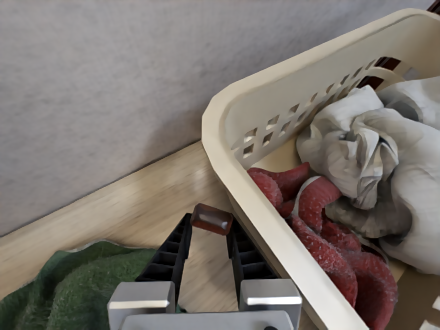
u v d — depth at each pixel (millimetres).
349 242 197
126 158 226
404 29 244
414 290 209
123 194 242
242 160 235
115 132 181
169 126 223
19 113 120
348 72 238
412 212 158
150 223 230
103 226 223
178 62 157
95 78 129
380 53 262
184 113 219
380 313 154
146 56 137
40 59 104
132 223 228
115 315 73
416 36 251
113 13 106
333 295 89
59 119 138
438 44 243
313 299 87
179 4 121
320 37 253
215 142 118
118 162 223
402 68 278
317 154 239
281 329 62
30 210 203
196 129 265
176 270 94
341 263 164
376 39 215
